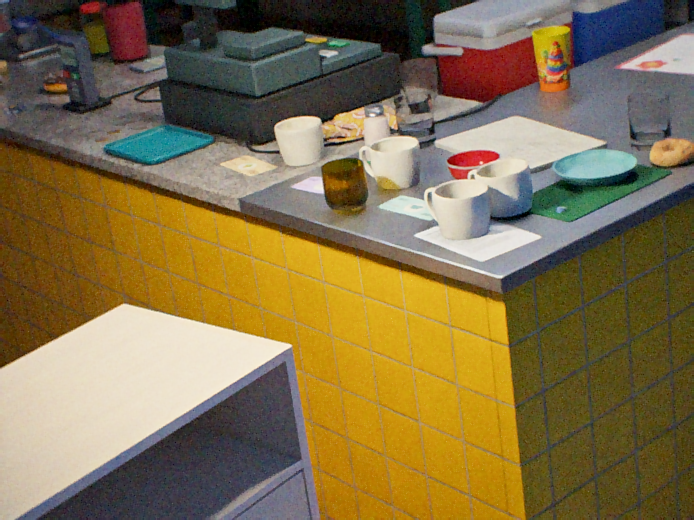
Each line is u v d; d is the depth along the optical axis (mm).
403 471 2565
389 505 2642
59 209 3307
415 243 2294
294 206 2538
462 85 4581
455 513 2483
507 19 4443
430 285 2311
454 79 4601
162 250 2984
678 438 2578
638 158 2535
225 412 2322
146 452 2327
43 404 2100
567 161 2513
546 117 2836
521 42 4503
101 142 3093
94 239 3218
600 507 2464
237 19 8566
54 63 3893
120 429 1993
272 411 2241
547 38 2948
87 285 3333
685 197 2383
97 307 3333
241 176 2740
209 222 2792
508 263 2166
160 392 2086
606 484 2461
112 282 3224
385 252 2324
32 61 3954
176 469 2262
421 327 2370
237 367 2130
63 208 3288
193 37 3420
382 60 3076
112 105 3380
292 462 2234
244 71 2892
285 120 2794
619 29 4807
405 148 2598
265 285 2711
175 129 3079
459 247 2252
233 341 2219
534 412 2289
